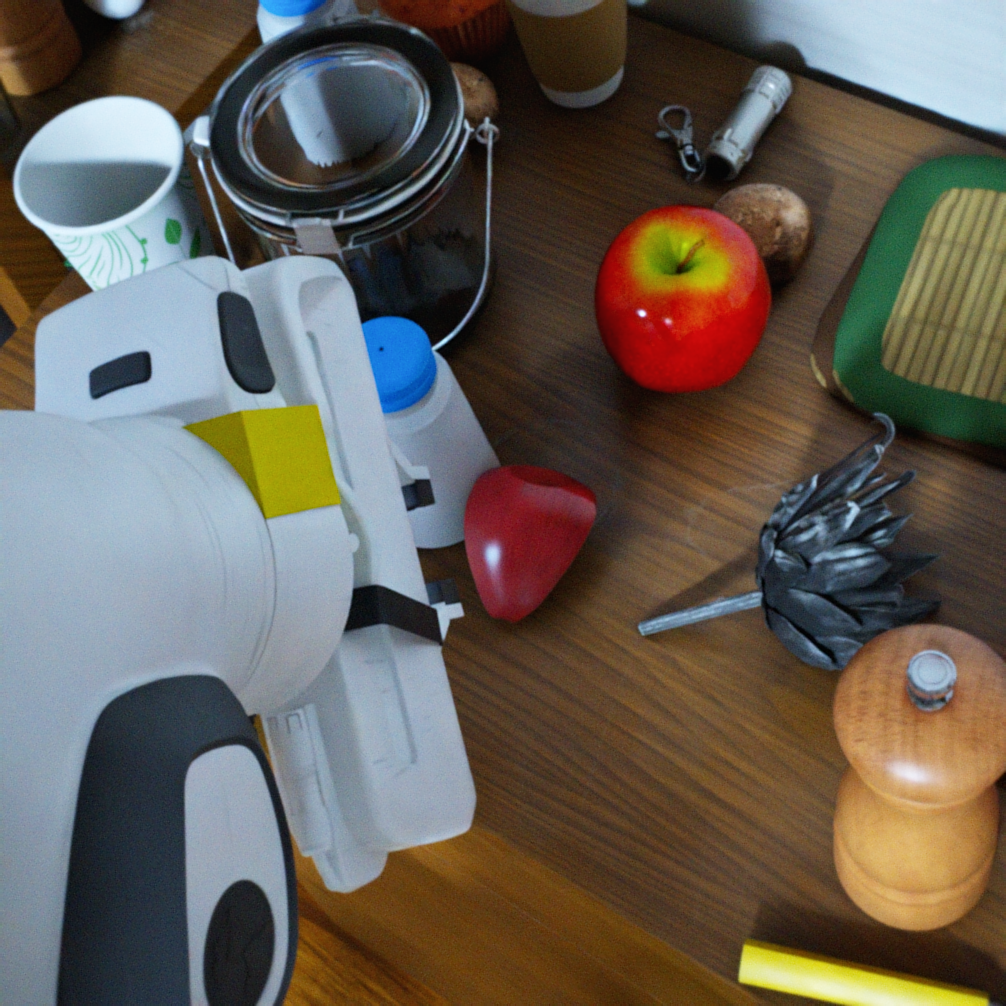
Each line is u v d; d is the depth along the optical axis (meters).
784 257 0.775
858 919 0.638
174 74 1.012
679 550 0.732
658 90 0.869
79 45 1.031
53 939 0.357
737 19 0.877
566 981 0.955
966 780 0.512
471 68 0.855
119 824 0.364
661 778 0.681
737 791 0.672
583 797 0.682
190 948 0.369
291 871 0.410
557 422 0.776
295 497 0.460
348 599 0.482
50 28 0.999
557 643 0.719
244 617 0.433
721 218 0.735
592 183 0.845
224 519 0.430
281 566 0.445
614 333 0.731
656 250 0.730
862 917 0.638
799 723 0.682
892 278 0.772
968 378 0.739
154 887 0.364
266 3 0.808
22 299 0.958
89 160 0.798
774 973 0.622
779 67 0.887
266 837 0.402
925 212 0.788
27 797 0.354
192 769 0.378
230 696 0.409
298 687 0.484
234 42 1.017
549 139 0.865
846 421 0.750
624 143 0.855
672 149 0.847
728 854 0.660
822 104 0.845
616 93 0.873
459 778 0.568
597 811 0.678
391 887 1.083
